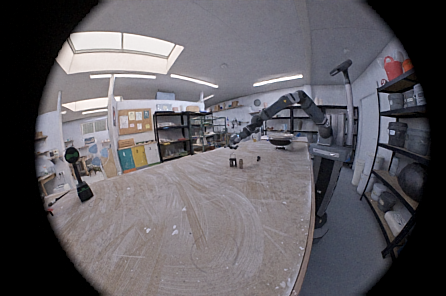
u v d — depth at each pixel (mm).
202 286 65
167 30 616
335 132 551
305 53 1081
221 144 4968
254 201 290
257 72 2078
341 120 489
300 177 393
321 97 2260
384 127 545
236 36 950
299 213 208
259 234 173
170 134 2548
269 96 3410
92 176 1539
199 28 731
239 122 4353
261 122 538
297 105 2600
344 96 1746
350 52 564
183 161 727
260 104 3717
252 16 583
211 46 1136
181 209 253
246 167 572
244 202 289
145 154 1717
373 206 424
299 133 2764
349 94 373
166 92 2670
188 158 805
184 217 223
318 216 666
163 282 54
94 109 1520
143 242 117
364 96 993
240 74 2201
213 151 1022
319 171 716
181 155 2439
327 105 1936
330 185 600
